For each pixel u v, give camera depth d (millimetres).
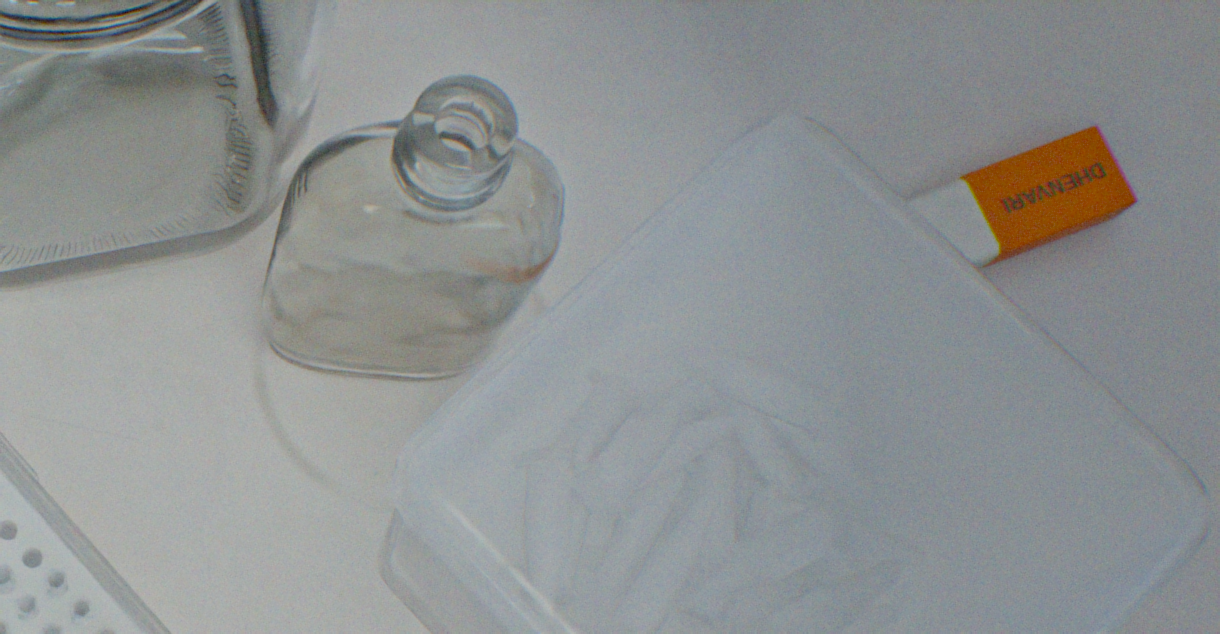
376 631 485
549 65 518
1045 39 515
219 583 489
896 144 510
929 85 513
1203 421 490
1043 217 491
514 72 518
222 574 489
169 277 508
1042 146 495
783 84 514
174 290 507
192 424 498
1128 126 509
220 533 492
